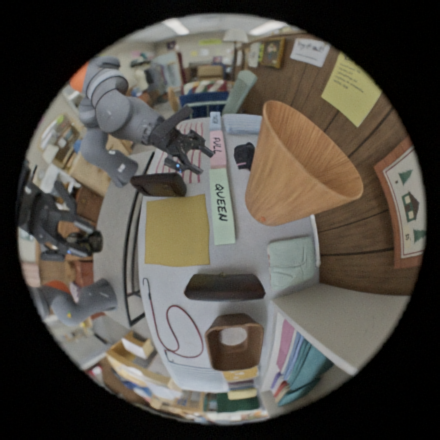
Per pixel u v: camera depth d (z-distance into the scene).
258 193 0.267
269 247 0.359
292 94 0.295
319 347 0.063
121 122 0.132
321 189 0.115
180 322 0.305
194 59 1.365
